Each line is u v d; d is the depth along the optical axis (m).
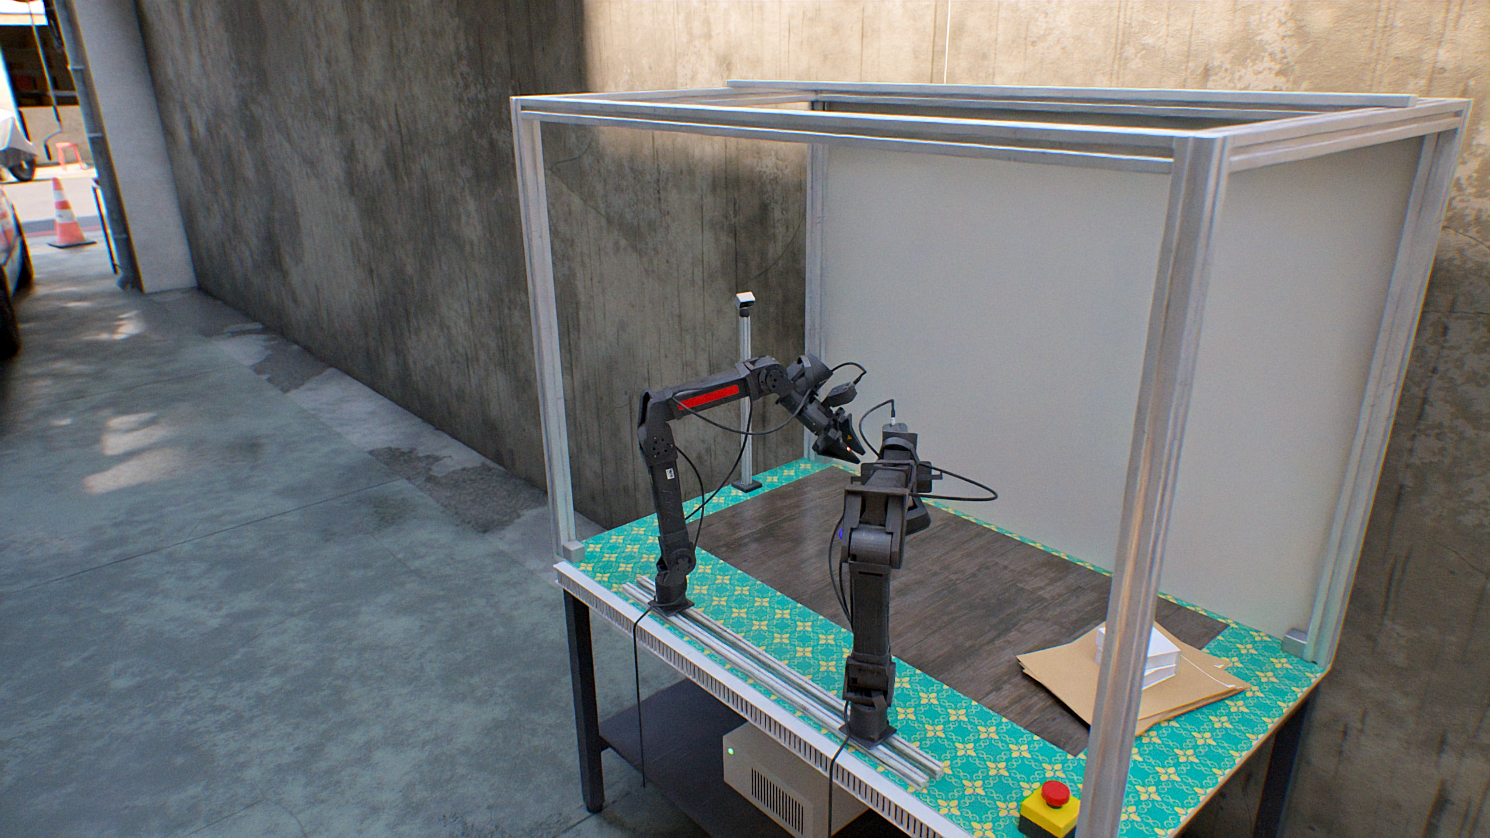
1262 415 1.810
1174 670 1.762
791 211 2.727
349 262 5.430
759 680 1.776
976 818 1.464
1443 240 1.608
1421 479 1.722
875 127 1.235
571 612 2.290
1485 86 1.516
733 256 2.962
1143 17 1.876
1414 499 1.739
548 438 2.130
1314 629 1.799
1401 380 1.617
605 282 3.531
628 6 3.032
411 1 4.094
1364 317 1.641
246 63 5.874
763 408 3.041
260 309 7.022
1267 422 1.806
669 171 3.089
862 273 2.468
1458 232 1.590
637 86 3.101
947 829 1.448
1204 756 1.586
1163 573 2.047
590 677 2.371
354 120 4.868
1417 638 1.794
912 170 2.269
